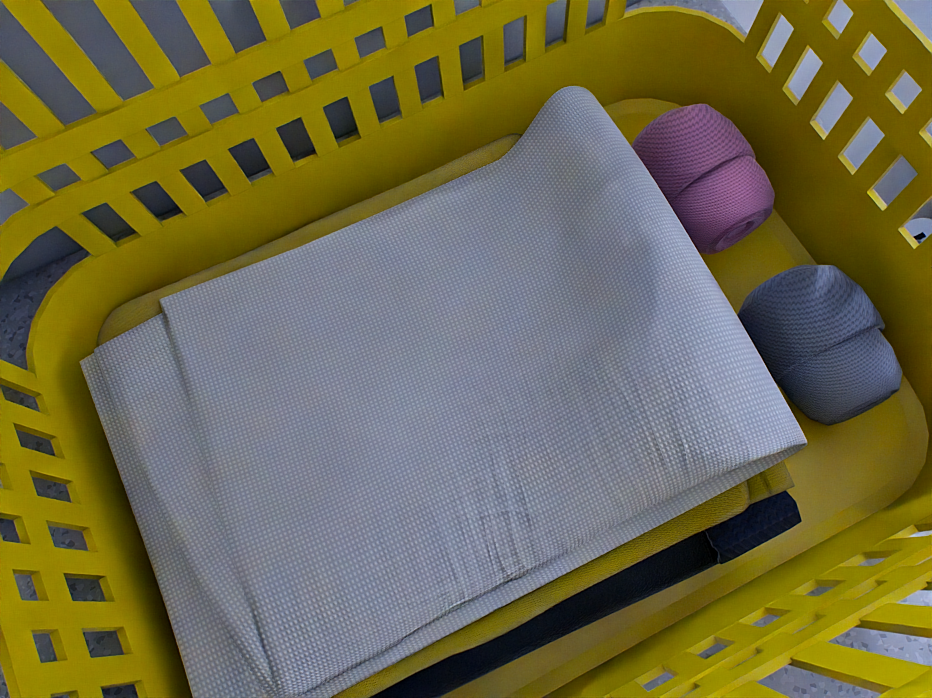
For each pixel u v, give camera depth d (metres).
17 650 0.257
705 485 0.323
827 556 0.332
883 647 0.352
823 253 0.401
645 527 0.319
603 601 0.342
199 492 0.329
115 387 0.348
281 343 0.349
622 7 0.399
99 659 0.291
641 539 0.324
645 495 0.311
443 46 0.368
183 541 0.323
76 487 0.335
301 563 0.317
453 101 0.395
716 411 0.304
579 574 0.320
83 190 0.342
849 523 0.364
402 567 0.315
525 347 0.342
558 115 0.345
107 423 0.351
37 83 0.344
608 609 0.343
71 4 0.322
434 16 0.355
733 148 0.382
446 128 0.406
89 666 0.284
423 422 0.335
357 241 0.364
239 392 0.342
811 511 0.368
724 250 0.415
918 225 0.889
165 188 0.360
